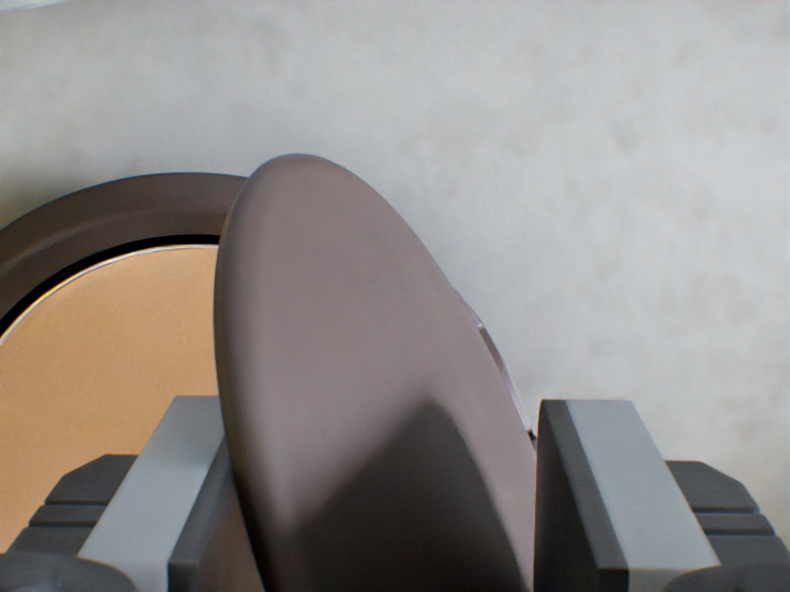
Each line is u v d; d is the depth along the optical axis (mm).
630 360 162
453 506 108
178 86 159
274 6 156
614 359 162
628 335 161
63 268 155
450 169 159
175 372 159
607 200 158
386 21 155
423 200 160
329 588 89
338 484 94
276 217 105
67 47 159
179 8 157
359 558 93
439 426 112
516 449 133
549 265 160
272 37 157
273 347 95
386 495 99
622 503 85
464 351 130
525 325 162
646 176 157
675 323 160
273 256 101
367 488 97
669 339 161
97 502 97
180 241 157
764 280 158
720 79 154
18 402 162
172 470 90
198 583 76
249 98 159
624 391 162
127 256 156
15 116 162
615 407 105
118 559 76
